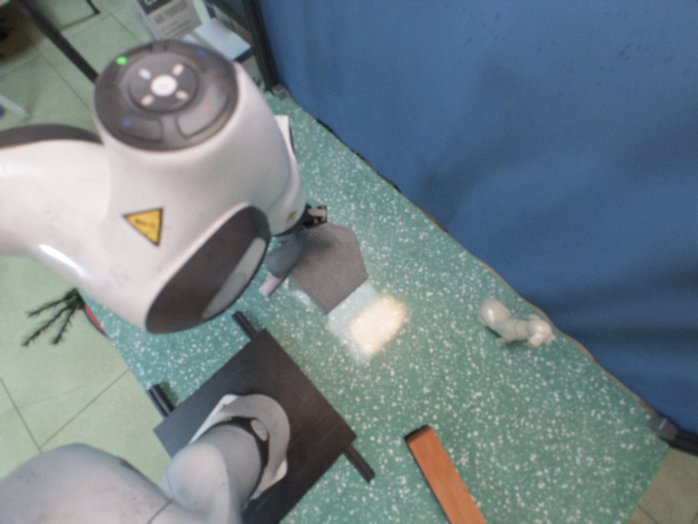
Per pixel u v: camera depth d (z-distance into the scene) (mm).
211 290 165
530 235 481
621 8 231
